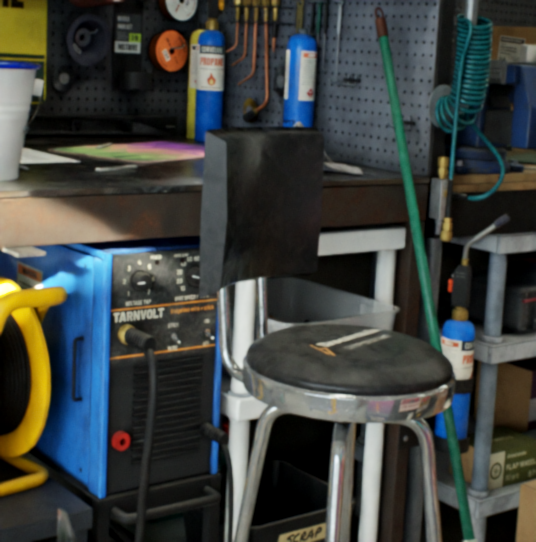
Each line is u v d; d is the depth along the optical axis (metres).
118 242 2.166
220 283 1.896
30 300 1.981
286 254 2.076
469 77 2.361
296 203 2.064
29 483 2.147
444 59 2.449
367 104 2.628
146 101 3.109
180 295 2.174
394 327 2.538
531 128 2.490
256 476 1.964
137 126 3.059
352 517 3.189
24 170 2.169
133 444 2.163
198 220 2.125
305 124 2.733
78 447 2.186
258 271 2.034
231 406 2.290
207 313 2.220
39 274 2.278
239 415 2.278
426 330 2.616
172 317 2.171
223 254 1.888
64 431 2.230
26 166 2.235
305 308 3.605
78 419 2.179
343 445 1.800
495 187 2.394
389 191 2.413
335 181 2.315
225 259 1.907
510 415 3.306
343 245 2.376
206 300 2.214
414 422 1.910
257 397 1.833
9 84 1.951
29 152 2.497
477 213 2.615
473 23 2.376
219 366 2.250
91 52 2.952
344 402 1.746
